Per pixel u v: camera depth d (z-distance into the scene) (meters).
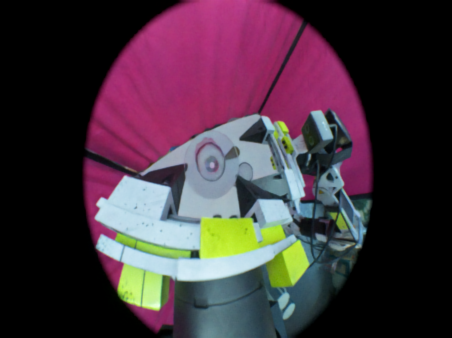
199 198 0.490
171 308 0.200
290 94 0.399
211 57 0.214
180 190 0.077
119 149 0.219
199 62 0.217
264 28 0.150
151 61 0.118
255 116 0.715
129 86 0.122
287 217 0.069
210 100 0.399
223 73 0.300
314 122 0.071
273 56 0.273
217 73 0.291
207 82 0.307
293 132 0.512
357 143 0.134
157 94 0.210
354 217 0.084
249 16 0.111
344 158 0.073
